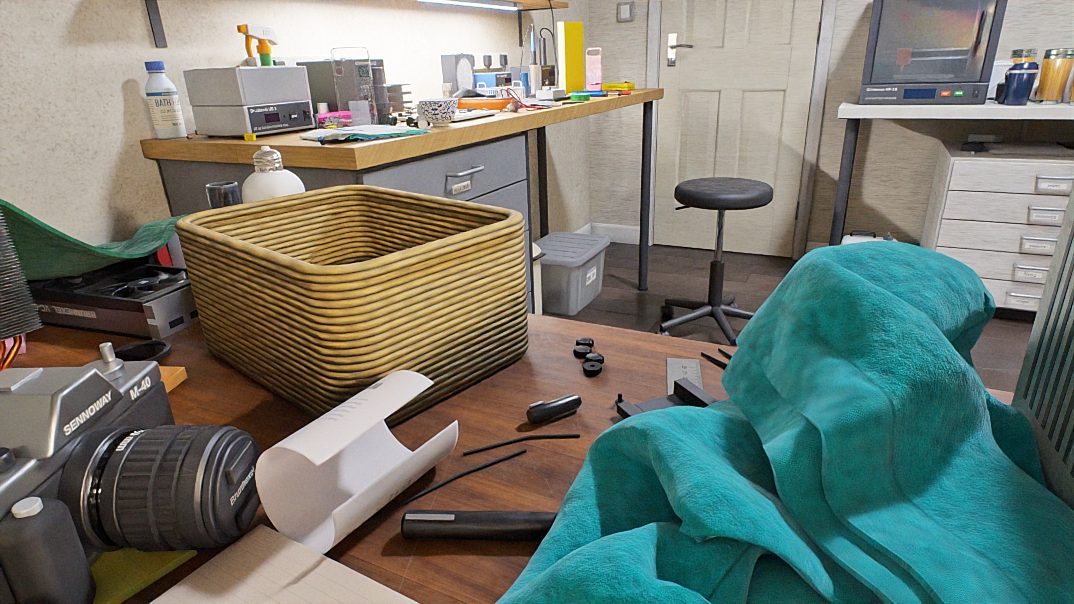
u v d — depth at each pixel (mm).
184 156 1255
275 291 423
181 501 291
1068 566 240
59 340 601
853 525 261
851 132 2334
